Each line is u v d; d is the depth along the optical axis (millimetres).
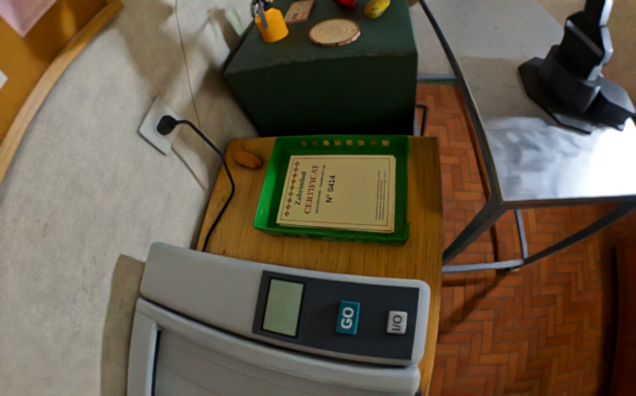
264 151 583
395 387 184
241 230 510
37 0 102
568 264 916
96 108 275
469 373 869
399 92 525
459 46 443
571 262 914
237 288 257
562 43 272
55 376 162
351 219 454
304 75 523
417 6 1139
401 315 207
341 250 448
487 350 891
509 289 977
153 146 407
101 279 296
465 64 417
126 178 353
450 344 955
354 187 478
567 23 237
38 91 159
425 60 1491
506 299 963
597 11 154
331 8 571
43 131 191
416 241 424
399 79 491
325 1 601
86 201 276
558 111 321
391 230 430
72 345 214
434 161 477
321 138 505
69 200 246
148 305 272
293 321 229
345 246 450
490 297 992
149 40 345
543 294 909
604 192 252
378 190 465
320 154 538
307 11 575
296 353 222
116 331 307
